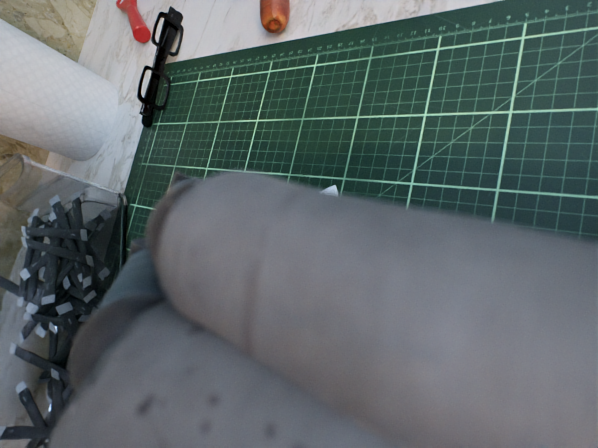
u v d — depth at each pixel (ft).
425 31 0.797
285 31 1.051
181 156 1.171
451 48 0.756
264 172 0.963
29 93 1.213
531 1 0.690
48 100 1.263
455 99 0.728
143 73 1.216
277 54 1.034
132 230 1.229
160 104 1.304
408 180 0.744
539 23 0.674
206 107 1.157
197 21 1.310
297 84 0.967
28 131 1.297
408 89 0.789
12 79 1.164
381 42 0.853
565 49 0.641
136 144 1.351
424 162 0.734
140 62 1.469
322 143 0.881
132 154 1.351
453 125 0.719
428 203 0.712
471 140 0.694
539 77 0.654
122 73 1.531
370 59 0.859
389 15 0.869
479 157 0.679
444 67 0.755
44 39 1.674
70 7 1.749
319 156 0.878
